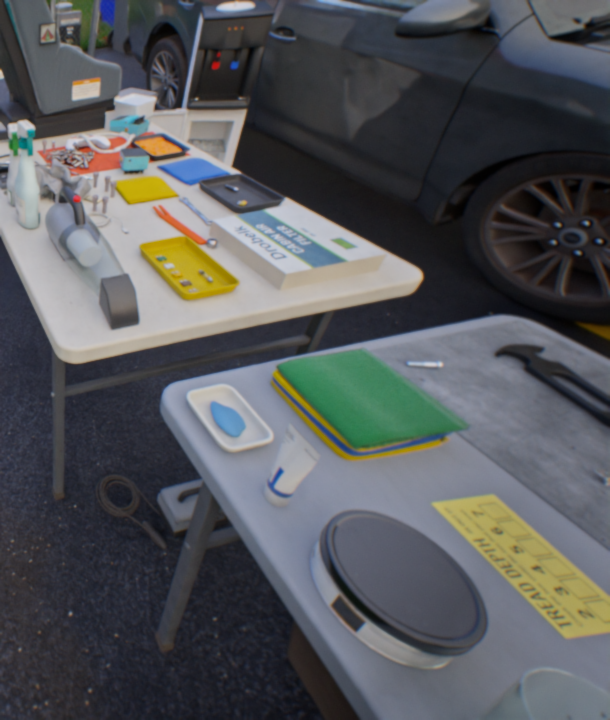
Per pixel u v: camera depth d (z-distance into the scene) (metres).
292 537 0.570
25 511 1.340
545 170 1.710
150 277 0.997
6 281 2.252
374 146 2.268
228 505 0.615
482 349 0.784
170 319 0.885
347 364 0.720
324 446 0.660
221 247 1.071
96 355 0.855
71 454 1.472
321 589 0.521
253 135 3.538
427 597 0.472
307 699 1.018
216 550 1.237
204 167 1.405
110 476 1.389
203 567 1.207
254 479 0.626
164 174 1.413
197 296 0.916
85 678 1.054
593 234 1.673
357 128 2.317
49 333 0.897
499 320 0.836
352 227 2.423
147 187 1.327
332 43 2.306
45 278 1.020
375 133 2.240
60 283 1.001
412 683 0.469
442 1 1.754
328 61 2.358
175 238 1.075
